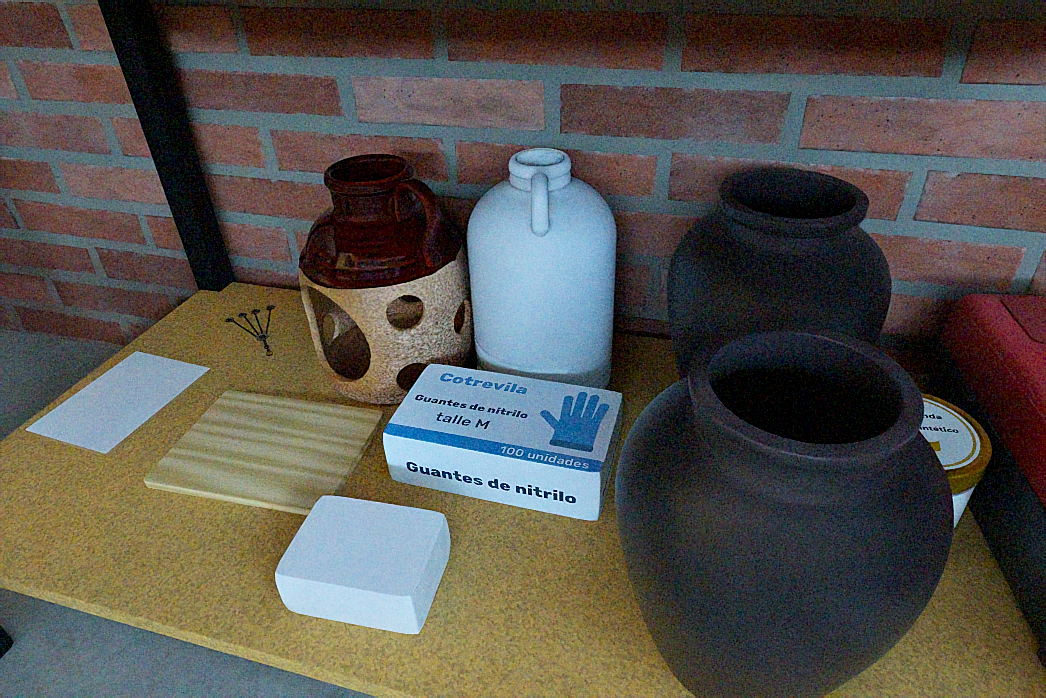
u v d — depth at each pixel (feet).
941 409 1.898
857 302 1.915
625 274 2.894
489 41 2.519
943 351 2.273
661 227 2.730
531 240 2.175
